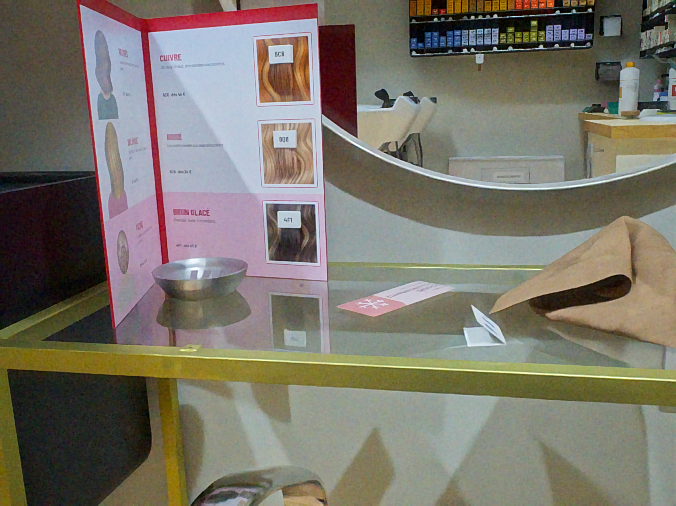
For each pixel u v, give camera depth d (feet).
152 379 3.168
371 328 2.881
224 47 2.424
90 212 2.577
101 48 1.998
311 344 2.956
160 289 2.899
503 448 2.872
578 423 2.779
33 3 2.883
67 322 2.253
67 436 2.479
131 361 1.801
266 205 2.500
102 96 1.987
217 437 3.162
